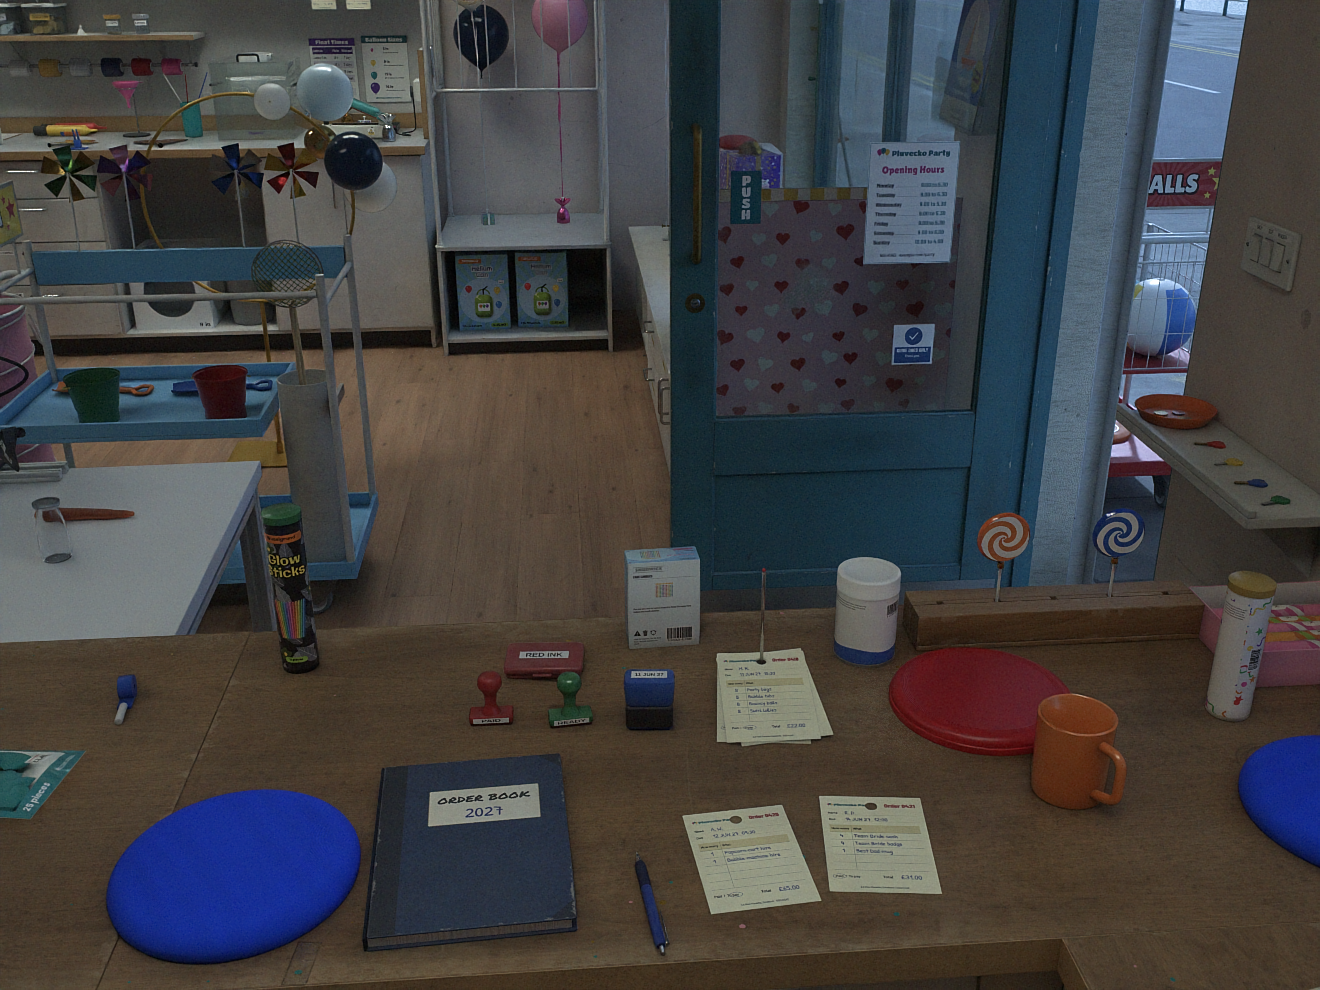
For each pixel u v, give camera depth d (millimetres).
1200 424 2129
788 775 1387
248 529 2655
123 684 1515
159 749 1433
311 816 1272
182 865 1204
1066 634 1637
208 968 1127
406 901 1182
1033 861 1257
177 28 5936
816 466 3232
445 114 6162
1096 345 3269
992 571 3393
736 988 1151
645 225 6490
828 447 3214
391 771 1367
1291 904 1200
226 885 1178
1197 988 1104
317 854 1219
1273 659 1534
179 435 3337
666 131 6317
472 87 6159
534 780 1352
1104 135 3060
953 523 3340
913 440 3227
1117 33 2970
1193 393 2259
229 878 1187
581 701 1522
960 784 1372
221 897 1163
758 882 1228
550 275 5974
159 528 2337
